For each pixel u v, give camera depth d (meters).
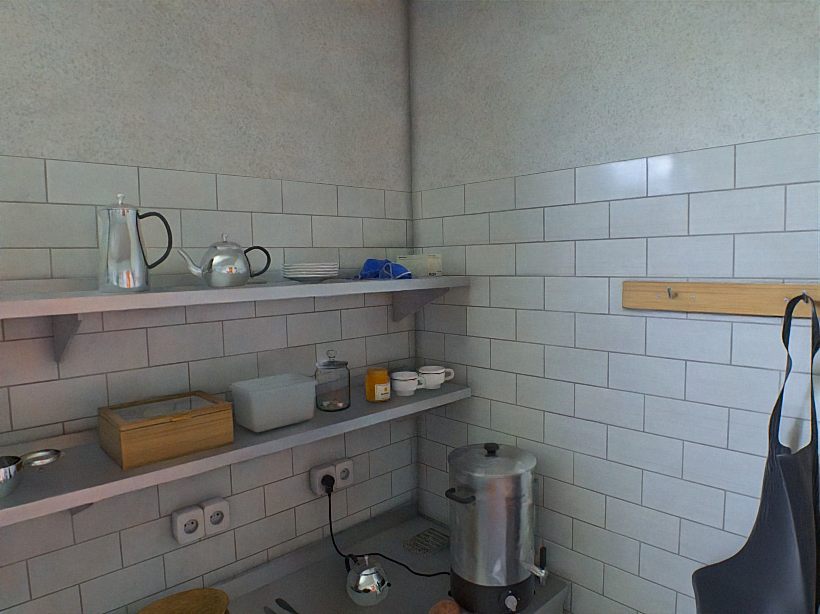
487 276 1.705
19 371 1.143
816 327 1.045
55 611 1.202
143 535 1.337
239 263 1.247
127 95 1.269
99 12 1.216
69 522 1.220
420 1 1.833
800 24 1.057
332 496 1.744
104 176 1.244
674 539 1.323
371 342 1.830
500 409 1.703
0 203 1.106
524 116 1.563
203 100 1.398
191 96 1.376
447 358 1.857
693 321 1.259
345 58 1.704
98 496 0.992
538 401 1.596
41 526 1.180
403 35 1.870
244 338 1.510
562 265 1.507
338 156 1.704
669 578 1.337
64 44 1.171
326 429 1.350
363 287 1.413
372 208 1.808
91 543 1.253
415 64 1.872
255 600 1.491
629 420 1.392
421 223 1.905
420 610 1.439
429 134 1.846
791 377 1.118
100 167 1.237
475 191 1.717
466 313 1.780
